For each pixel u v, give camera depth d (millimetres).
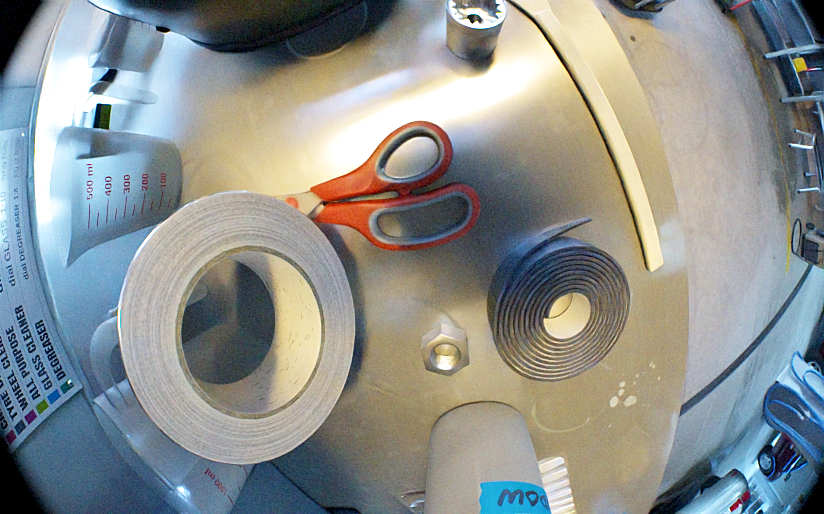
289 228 133
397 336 197
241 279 198
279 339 164
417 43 149
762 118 695
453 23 113
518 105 154
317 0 118
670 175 151
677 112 845
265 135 170
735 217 908
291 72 158
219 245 100
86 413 130
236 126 169
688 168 903
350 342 164
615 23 779
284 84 160
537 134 157
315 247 147
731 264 971
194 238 89
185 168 180
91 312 192
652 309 176
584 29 133
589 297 148
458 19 109
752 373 1123
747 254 939
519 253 163
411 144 165
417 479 239
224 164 177
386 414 216
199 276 91
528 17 136
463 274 182
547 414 206
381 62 153
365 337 199
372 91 159
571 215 167
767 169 778
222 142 173
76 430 99
